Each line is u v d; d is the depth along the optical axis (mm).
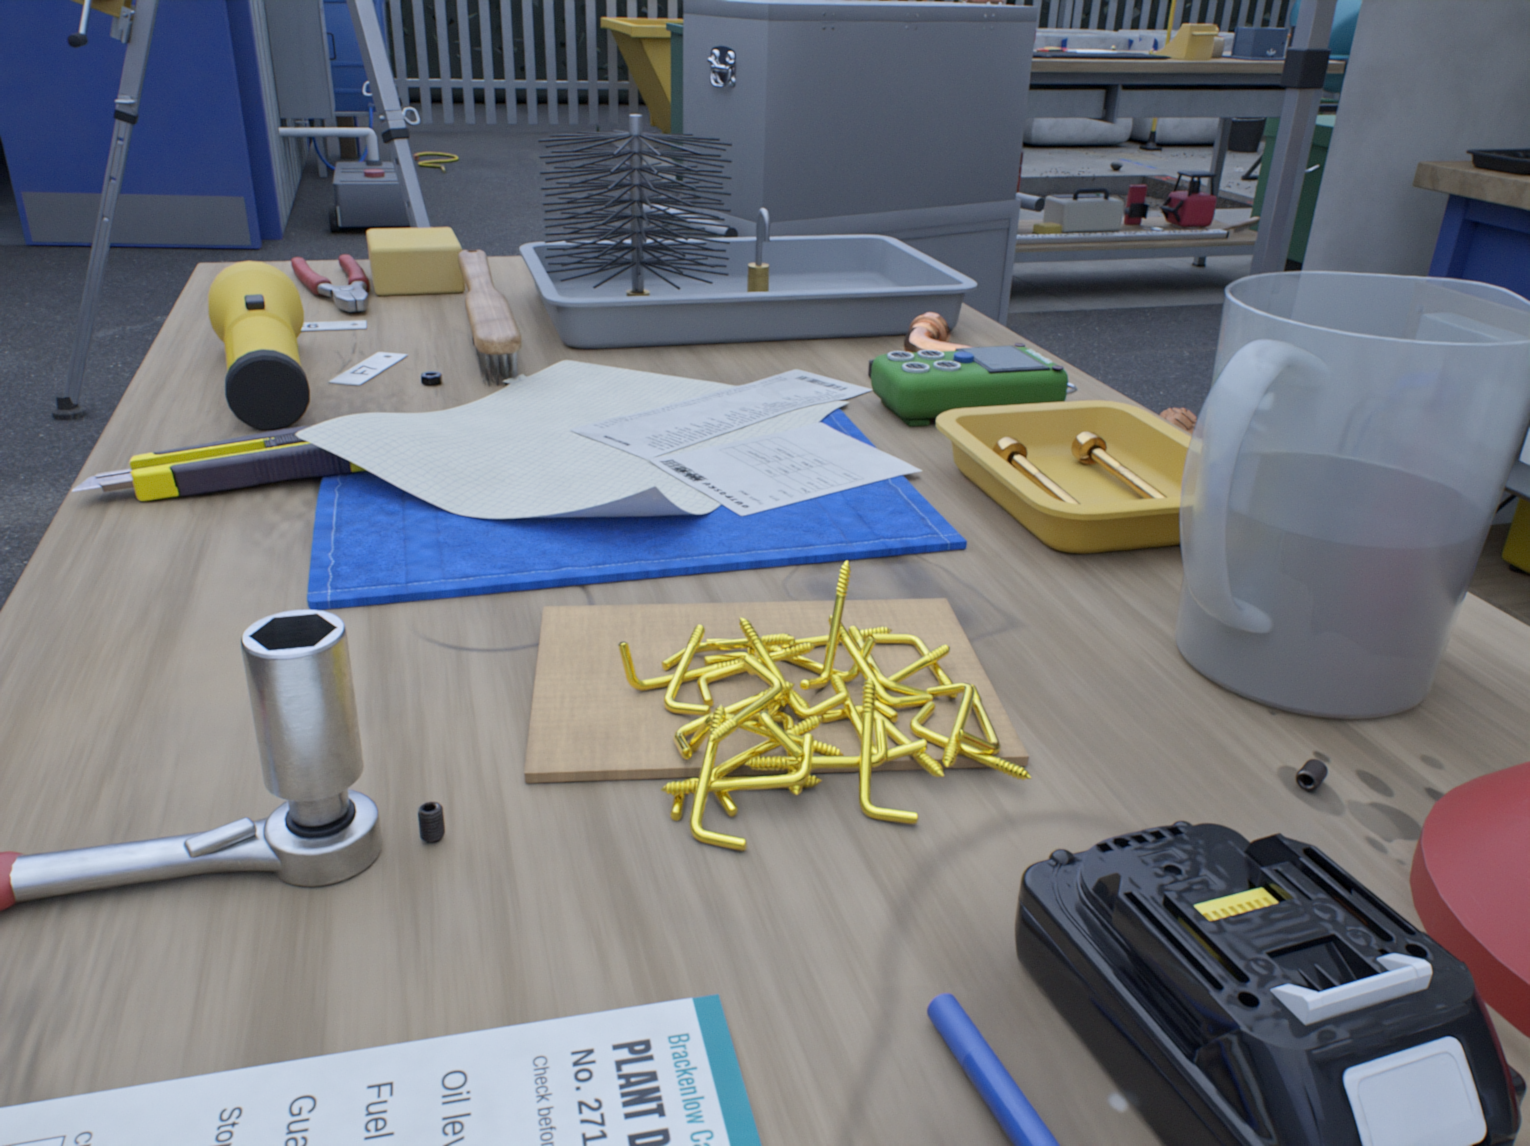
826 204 2199
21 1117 303
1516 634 556
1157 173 8399
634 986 348
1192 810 430
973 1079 316
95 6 2984
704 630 502
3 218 5810
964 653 516
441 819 400
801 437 748
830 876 393
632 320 921
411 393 822
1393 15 2037
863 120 2177
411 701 479
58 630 522
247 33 5238
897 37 2153
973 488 697
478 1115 306
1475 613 574
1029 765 452
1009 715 482
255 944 359
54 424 3333
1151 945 307
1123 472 689
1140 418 723
